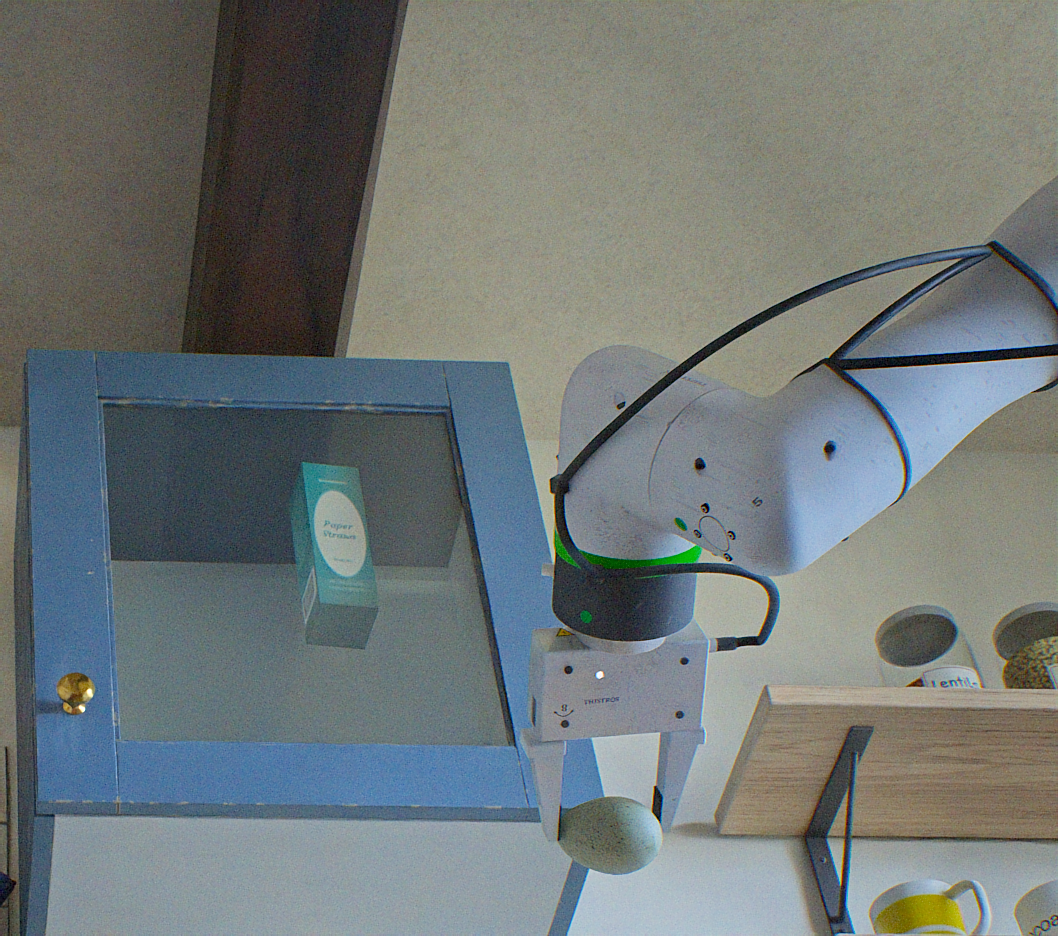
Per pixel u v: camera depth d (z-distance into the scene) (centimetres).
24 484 247.3
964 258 165.0
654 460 164.5
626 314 281.0
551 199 268.8
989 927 226.0
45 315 277.8
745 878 252.0
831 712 240.9
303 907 225.3
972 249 164.4
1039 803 252.7
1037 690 243.2
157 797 214.1
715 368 287.5
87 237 270.1
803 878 252.5
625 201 269.4
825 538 159.9
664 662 180.1
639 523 170.6
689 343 284.6
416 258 274.0
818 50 256.2
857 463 159.1
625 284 277.9
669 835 255.1
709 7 251.9
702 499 161.3
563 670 179.6
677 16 252.5
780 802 250.9
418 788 216.8
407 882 223.2
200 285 261.1
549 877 223.5
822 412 159.8
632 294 278.9
